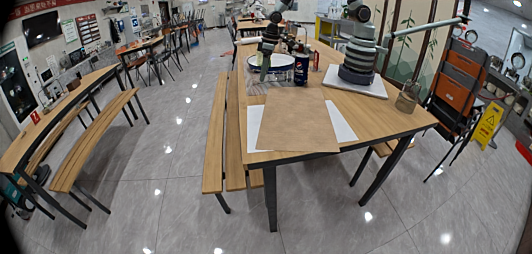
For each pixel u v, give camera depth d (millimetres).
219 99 1212
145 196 980
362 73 668
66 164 596
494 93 1952
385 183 1112
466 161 1159
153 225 822
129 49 2070
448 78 803
